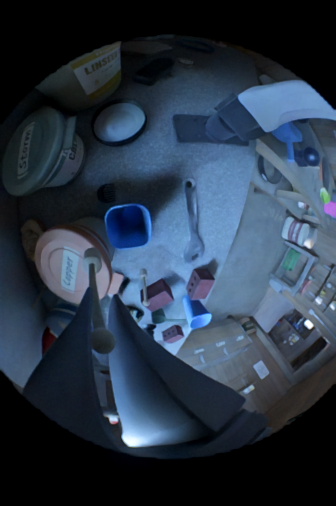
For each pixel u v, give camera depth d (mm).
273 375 1265
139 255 300
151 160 219
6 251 129
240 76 112
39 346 183
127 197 240
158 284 327
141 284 337
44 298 276
